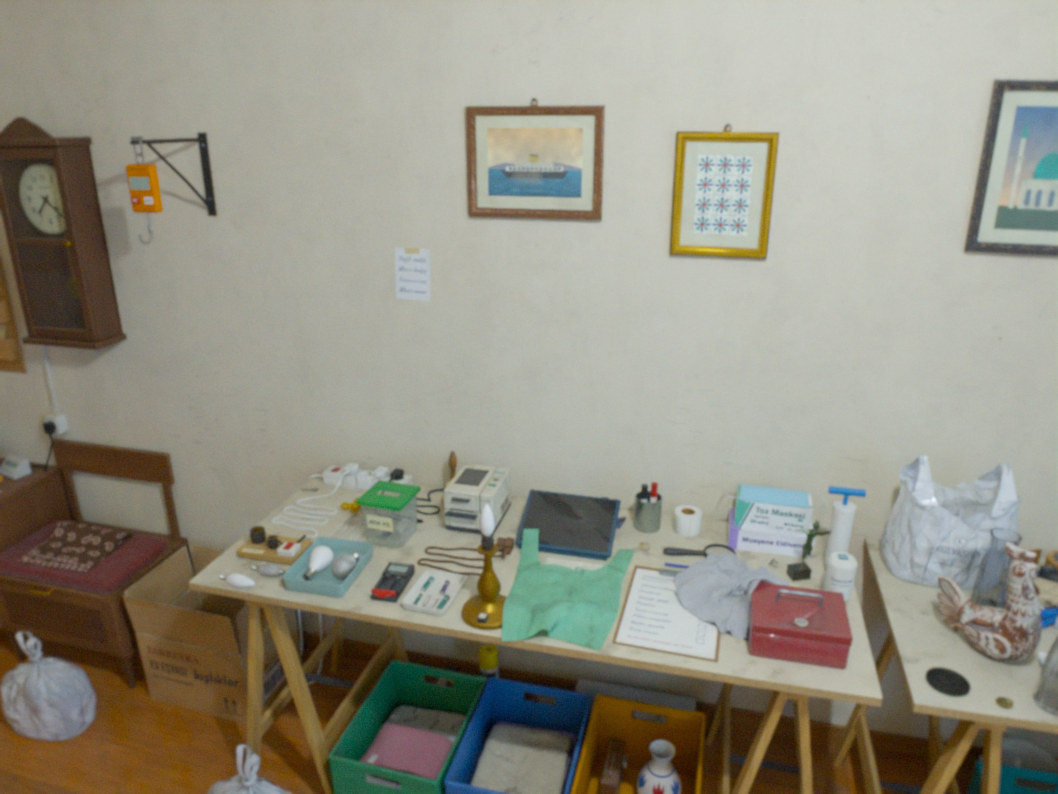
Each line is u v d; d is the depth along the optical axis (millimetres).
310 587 1823
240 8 2043
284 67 2068
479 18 1896
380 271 2202
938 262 1814
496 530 2128
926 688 1516
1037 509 1948
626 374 2116
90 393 2650
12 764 2247
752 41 1758
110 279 2443
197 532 2740
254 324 2375
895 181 1779
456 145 2021
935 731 2094
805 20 1715
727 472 2136
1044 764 2095
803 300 1926
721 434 2103
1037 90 1627
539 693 2257
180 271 2380
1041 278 1766
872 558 1981
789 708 2347
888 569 1931
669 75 1829
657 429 2147
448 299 2177
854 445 2018
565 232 2025
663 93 1846
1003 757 2162
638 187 1937
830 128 1777
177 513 2734
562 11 1841
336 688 2587
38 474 2736
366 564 1946
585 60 1866
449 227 2103
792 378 2000
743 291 1958
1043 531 1963
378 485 2092
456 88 1970
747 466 2115
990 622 1571
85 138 2273
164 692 2492
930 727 2142
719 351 2027
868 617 2175
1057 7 1580
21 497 2649
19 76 2293
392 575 1875
